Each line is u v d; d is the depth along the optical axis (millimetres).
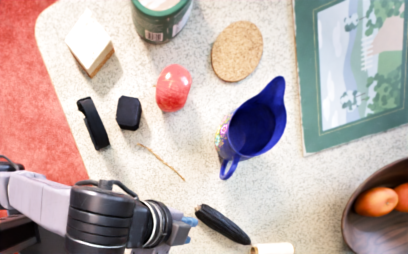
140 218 227
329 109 411
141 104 453
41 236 1116
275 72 407
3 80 1128
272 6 378
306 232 494
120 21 412
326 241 495
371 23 366
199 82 427
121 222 191
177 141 467
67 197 216
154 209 242
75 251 194
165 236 256
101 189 190
